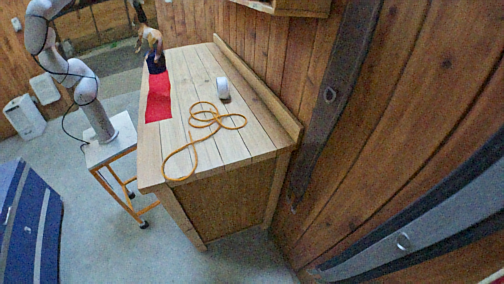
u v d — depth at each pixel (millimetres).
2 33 1007
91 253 1036
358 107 403
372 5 230
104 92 2499
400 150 326
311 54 501
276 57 672
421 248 238
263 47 739
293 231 952
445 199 199
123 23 4217
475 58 158
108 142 824
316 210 690
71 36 3668
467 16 146
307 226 790
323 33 428
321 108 438
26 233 698
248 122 737
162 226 1268
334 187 559
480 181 148
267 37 686
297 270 1048
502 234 146
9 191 658
